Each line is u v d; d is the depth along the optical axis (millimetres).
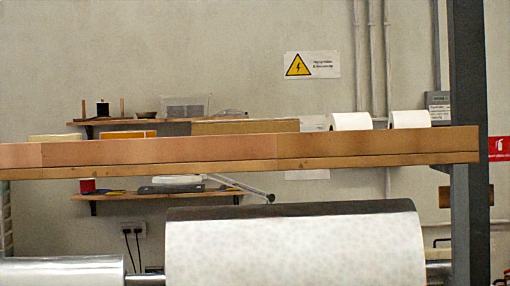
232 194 4167
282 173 4386
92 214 4379
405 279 1453
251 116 4372
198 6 4345
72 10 4338
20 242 4386
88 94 4357
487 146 1771
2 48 4342
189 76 4359
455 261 1462
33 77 4350
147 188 4315
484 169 1773
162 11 4344
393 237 1472
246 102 4368
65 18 4339
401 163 1454
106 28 4344
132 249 4394
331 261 1457
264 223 1496
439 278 4162
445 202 1835
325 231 1481
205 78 4361
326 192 4392
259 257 1459
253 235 1478
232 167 1451
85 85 4355
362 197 4396
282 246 1467
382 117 4379
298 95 4370
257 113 4371
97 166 1449
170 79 4359
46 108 4358
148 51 4352
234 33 4353
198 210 1537
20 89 4352
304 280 1451
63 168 1448
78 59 4349
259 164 1451
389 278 1453
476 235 1778
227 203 4389
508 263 4420
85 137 4366
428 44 4366
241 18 4350
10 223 4329
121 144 1447
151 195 4162
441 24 4362
